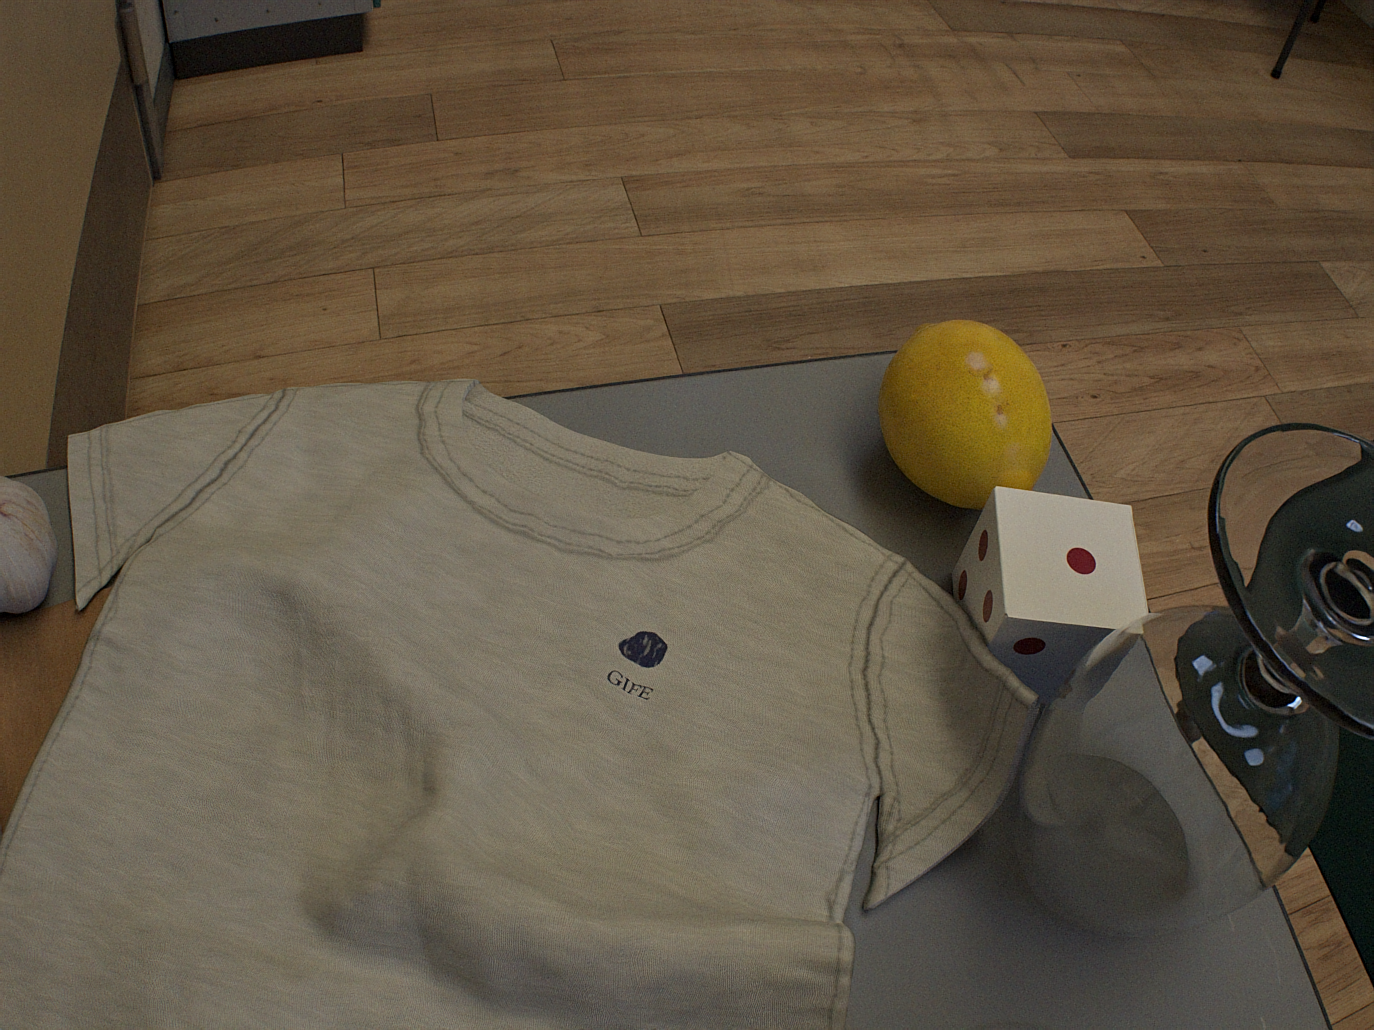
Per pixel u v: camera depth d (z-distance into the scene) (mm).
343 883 305
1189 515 1428
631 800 345
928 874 350
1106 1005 327
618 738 356
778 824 345
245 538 380
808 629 393
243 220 1559
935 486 410
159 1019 275
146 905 300
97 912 297
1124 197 1837
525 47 1892
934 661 385
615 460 429
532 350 1461
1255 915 349
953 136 1869
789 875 339
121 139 1363
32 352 945
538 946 287
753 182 1719
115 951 287
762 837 342
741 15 2034
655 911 299
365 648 345
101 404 1191
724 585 399
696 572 400
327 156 1662
